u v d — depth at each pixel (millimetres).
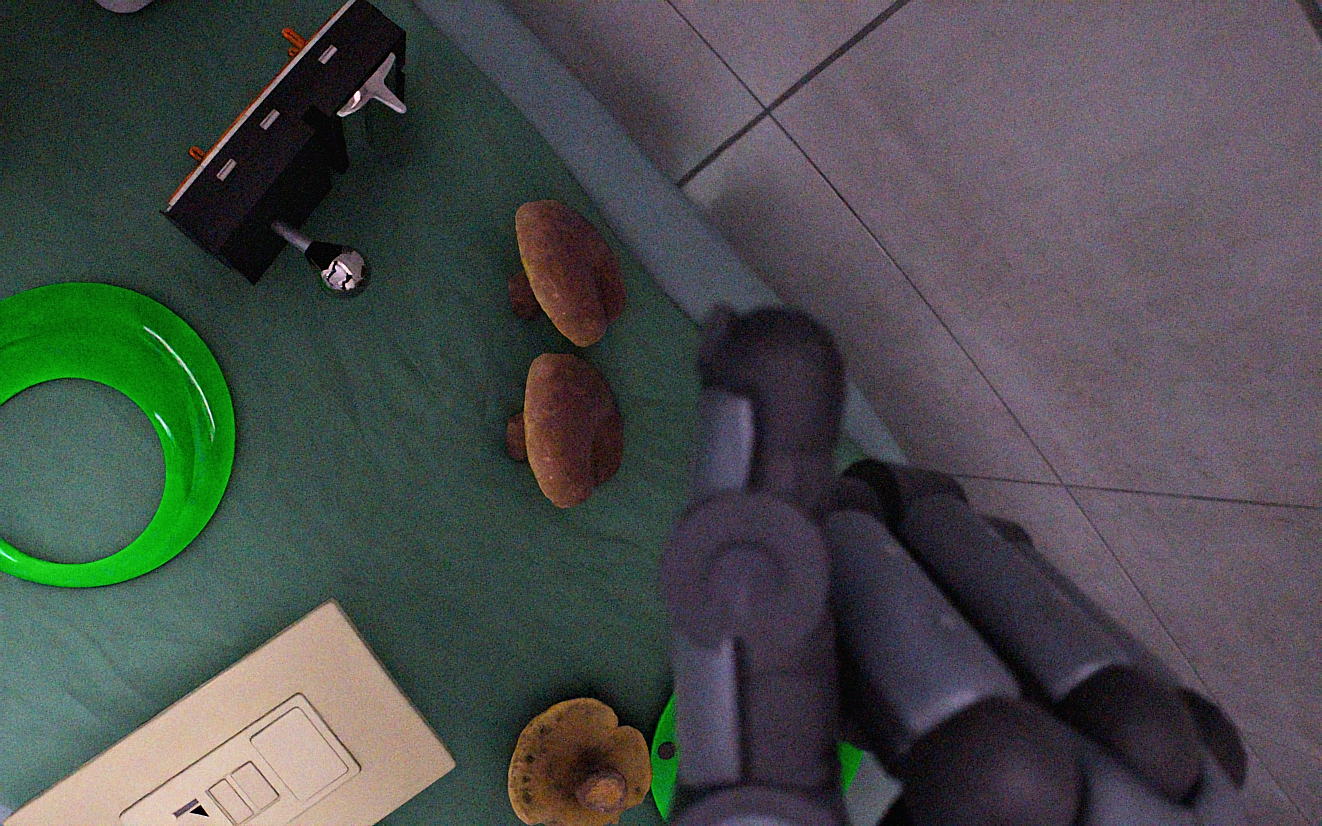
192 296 236
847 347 421
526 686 270
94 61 226
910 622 82
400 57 223
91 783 188
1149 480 306
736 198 382
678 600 77
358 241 255
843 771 308
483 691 265
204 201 190
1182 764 72
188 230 188
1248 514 272
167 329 226
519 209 239
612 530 283
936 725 72
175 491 227
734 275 304
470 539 266
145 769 193
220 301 239
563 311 234
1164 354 247
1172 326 235
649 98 364
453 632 262
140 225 230
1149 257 222
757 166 346
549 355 245
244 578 239
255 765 203
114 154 228
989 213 262
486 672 266
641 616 286
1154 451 289
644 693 284
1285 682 339
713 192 393
